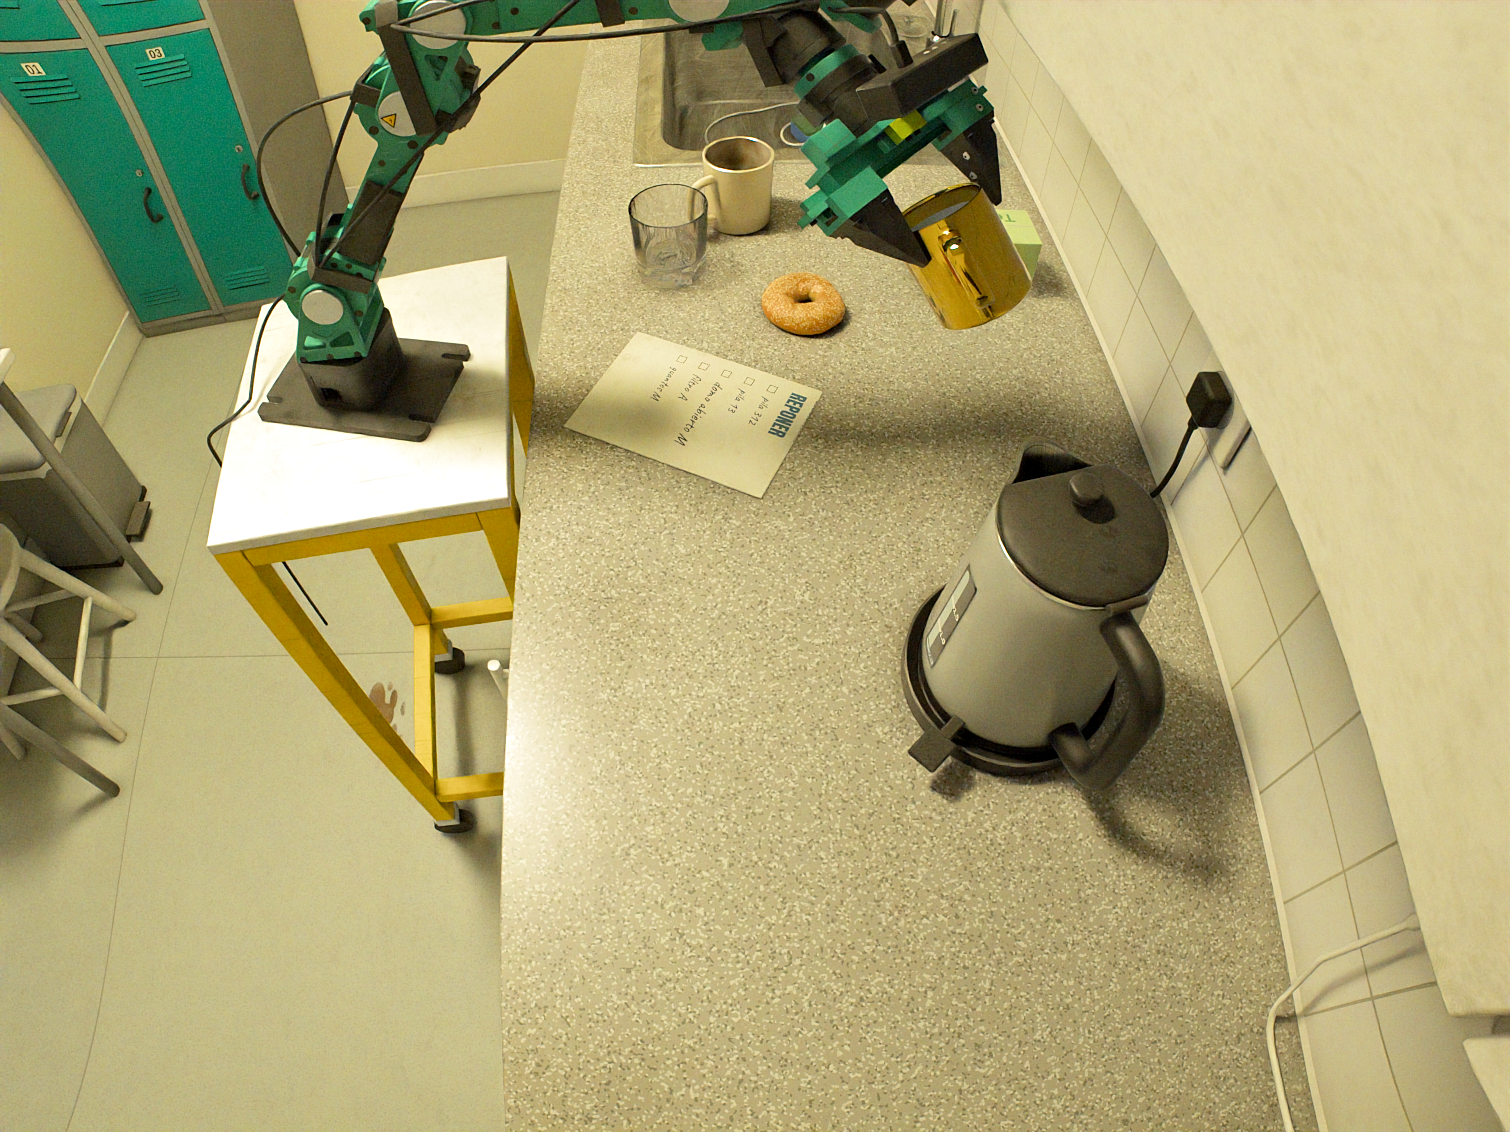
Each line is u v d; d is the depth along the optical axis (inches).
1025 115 44.35
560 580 31.78
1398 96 5.56
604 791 27.74
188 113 68.20
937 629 27.27
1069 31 11.66
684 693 29.58
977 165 25.71
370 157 95.36
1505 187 4.77
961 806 27.61
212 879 58.82
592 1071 23.06
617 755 28.39
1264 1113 21.71
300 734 65.81
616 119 48.30
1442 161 5.25
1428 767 5.94
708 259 41.14
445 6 21.07
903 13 57.85
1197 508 31.56
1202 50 8.27
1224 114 8.17
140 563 68.72
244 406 34.79
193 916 57.04
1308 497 7.74
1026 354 38.22
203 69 64.85
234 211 78.88
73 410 64.87
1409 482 6.18
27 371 70.05
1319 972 22.64
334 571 73.92
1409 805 6.15
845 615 31.22
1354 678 7.06
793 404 36.16
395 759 49.79
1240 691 28.82
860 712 29.31
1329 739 23.38
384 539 33.44
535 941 25.11
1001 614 23.63
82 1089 49.24
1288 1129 20.76
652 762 28.29
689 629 30.84
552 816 27.24
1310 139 6.79
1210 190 8.80
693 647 30.48
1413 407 6.04
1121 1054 23.16
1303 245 7.27
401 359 35.56
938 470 34.64
